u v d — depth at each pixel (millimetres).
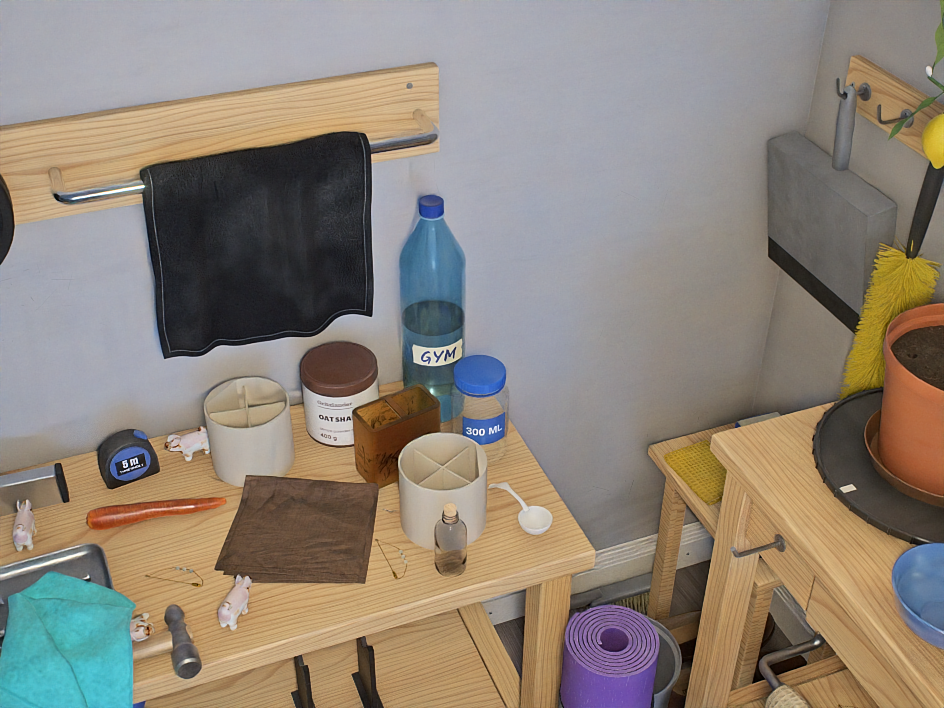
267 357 1675
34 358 1539
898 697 1208
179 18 1362
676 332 1952
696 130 1731
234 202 1404
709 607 1548
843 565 1223
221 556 1470
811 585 1324
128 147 1406
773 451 1365
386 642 1897
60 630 1346
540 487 1577
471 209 1662
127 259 1509
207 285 1463
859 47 1652
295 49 1435
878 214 1604
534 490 1572
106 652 1321
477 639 1905
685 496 1865
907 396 1218
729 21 1645
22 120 1361
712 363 2027
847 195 1643
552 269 1778
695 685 1642
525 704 1697
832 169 1696
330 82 1456
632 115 1674
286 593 1424
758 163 1811
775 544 1361
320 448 1637
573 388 1937
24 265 1462
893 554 1236
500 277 1750
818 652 1948
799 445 1374
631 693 1363
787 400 2021
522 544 1492
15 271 1462
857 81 1647
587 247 1779
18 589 1423
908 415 1229
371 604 1411
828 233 1712
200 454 1625
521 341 1837
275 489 1554
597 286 1831
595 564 2202
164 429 1679
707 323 1967
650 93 1664
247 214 1419
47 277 1482
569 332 1863
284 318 1525
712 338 1992
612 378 1957
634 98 1659
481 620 1936
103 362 1581
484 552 1481
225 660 1346
